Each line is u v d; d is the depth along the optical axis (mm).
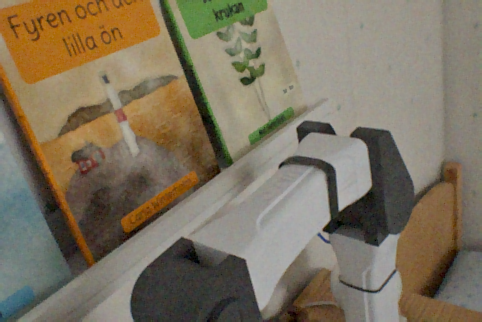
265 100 780
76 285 497
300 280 1048
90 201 552
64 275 524
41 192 570
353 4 1086
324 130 523
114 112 582
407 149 1433
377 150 478
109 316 666
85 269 559
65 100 540
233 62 739
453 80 1585
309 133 520
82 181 547
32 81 516
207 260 406
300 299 1003
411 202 550
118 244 572
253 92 763
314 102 1008
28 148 551
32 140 511
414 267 1451
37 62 521
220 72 718
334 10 1026
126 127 592
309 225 446
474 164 1655
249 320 385
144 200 602
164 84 638
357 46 1123
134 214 591
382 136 477
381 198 502
